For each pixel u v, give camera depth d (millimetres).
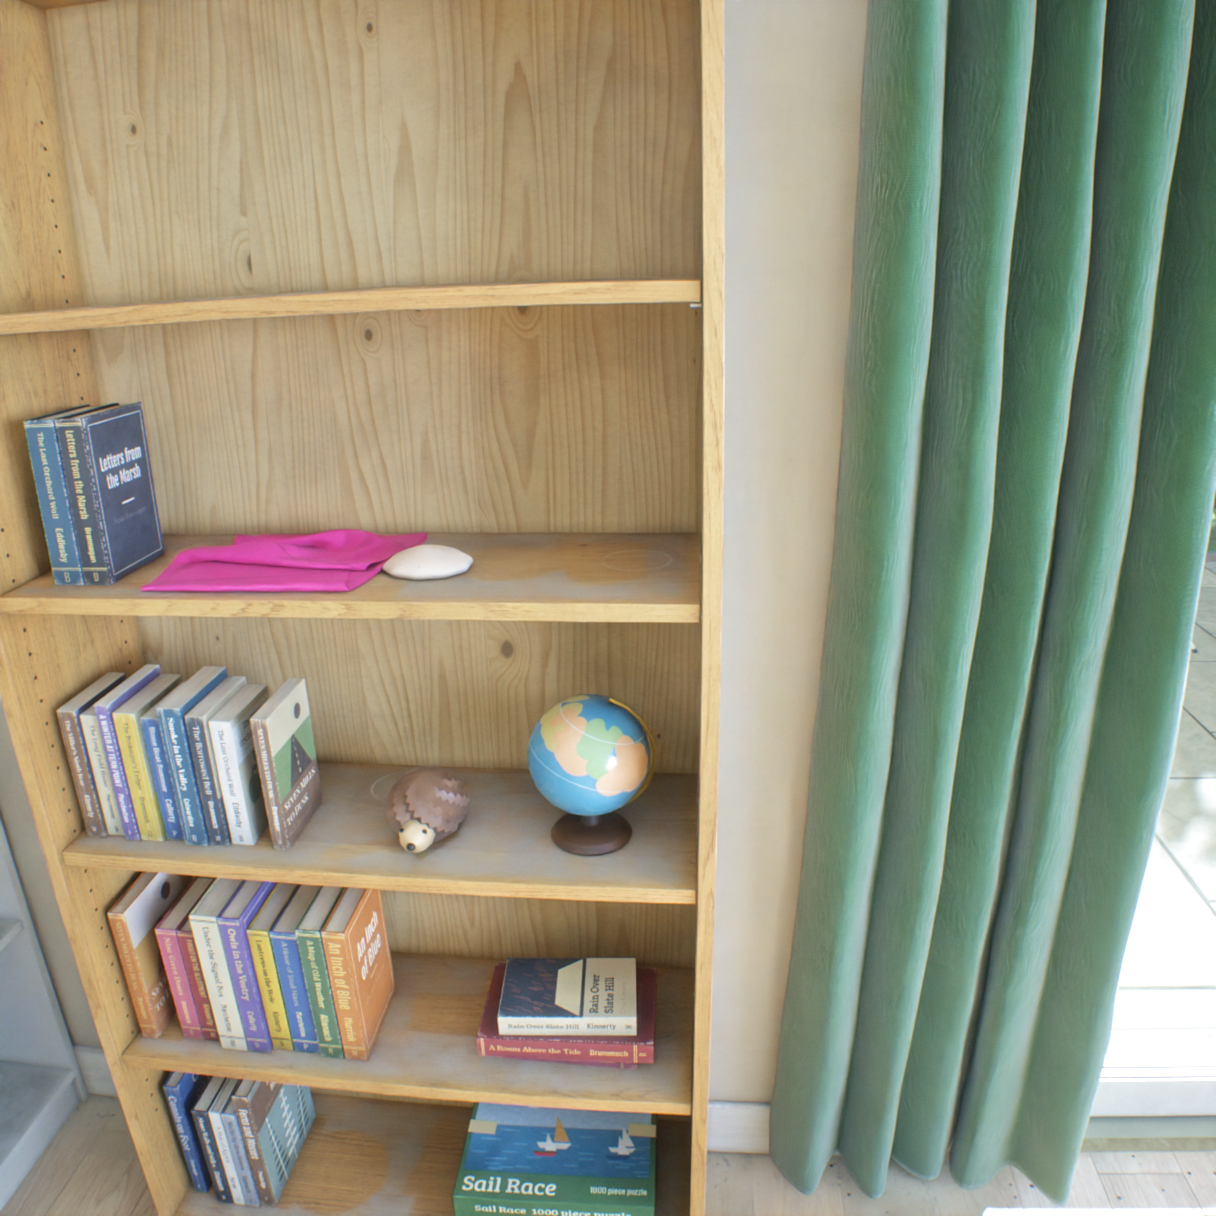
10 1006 1637
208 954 1240
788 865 1412
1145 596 1113
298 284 1178
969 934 1297
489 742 1364
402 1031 1336
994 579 1145
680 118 1075
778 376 1184
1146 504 1089
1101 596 1092
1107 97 950
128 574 1123
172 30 1088
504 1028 1248
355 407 1223
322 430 1237
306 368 1212
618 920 1445
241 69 1097
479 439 1222
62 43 1102
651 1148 1400
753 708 1333
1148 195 924
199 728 1130
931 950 1361
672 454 1206
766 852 1407
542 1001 1269
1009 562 1118
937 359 1076
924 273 979
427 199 1131
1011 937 1292
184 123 1124
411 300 902
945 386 1066
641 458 1211
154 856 1160
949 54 969
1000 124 914
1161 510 1065
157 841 1193
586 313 1159
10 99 1041
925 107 911
